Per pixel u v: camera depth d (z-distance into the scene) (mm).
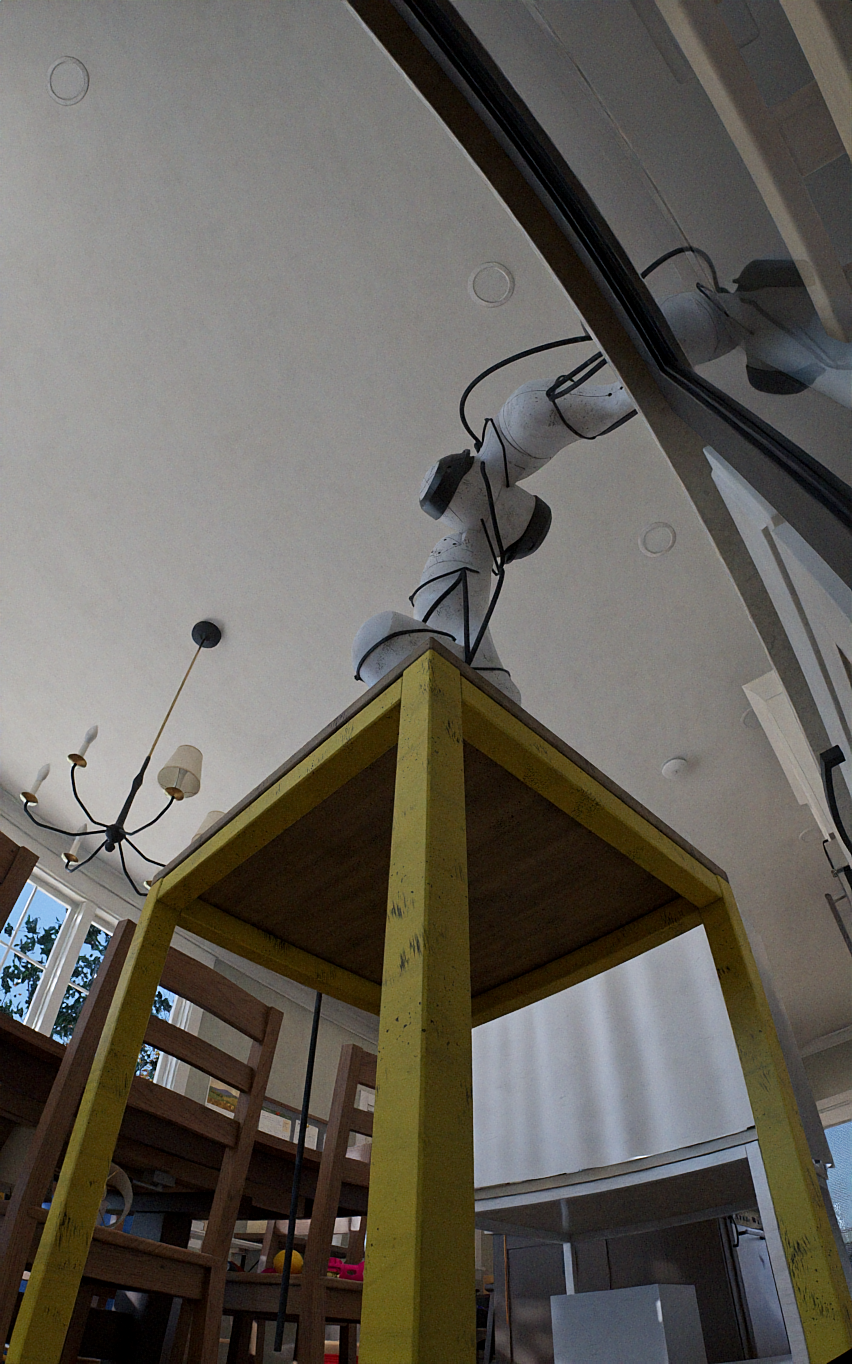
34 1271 361
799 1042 5646
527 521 1045
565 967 700
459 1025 270
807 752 2382
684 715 3120
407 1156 218
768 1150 421
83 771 3469
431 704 423
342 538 2622
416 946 291
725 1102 1545
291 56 1601
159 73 1615
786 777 3369
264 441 2388
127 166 1788
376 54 1600
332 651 2949
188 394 2278
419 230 1939
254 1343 1517
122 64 1591
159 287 2043
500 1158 1805
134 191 1840
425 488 1040
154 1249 835
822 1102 5212
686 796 3458
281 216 1912
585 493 2479
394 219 1919
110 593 2790
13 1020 1011
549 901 652
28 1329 323
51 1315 337
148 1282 804
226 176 1827
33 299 2042
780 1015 2291
